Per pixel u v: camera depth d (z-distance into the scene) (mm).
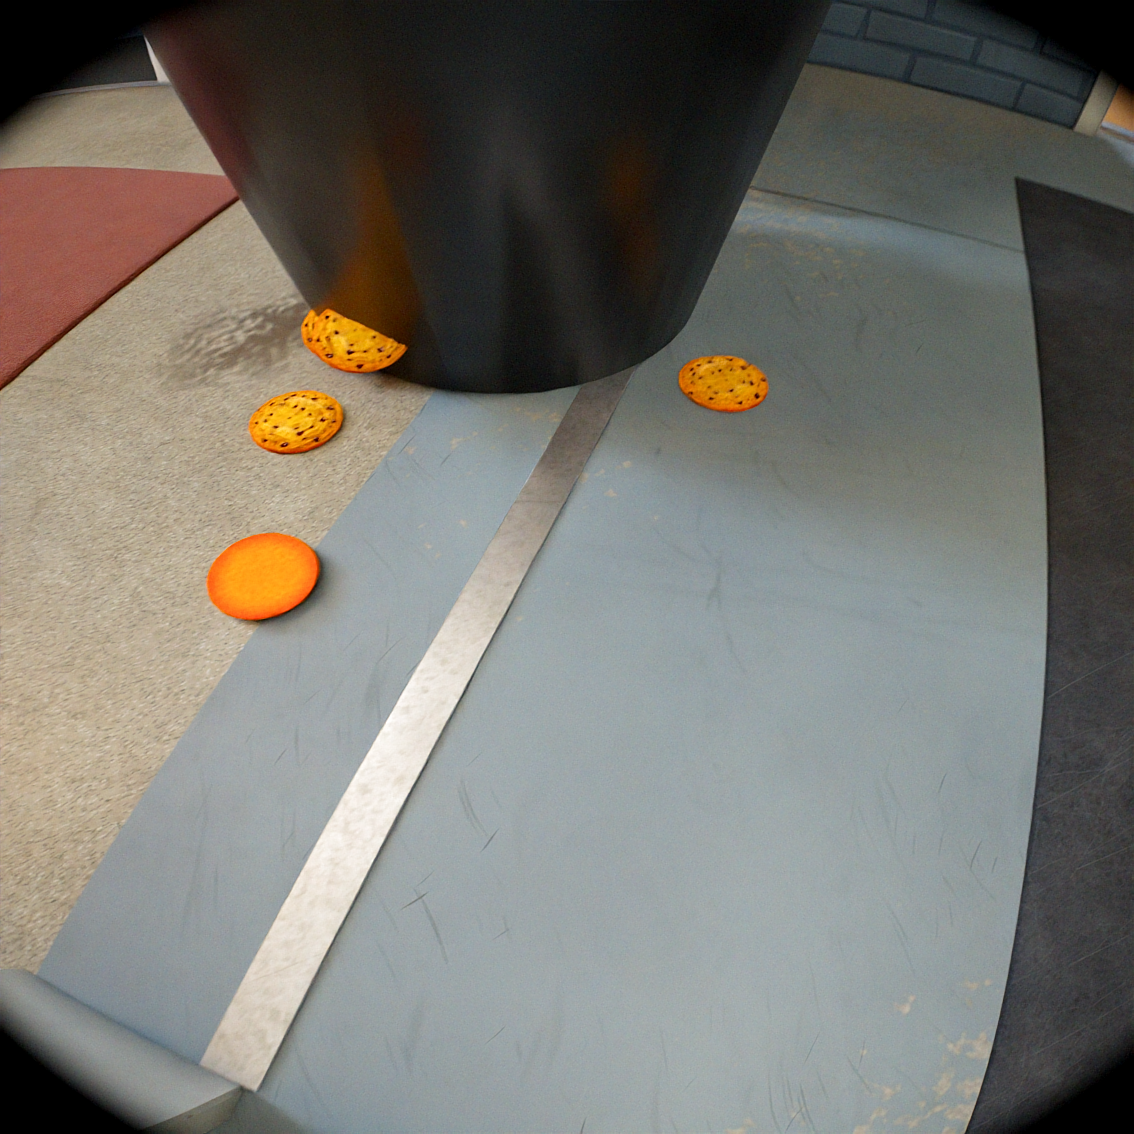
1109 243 870
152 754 449
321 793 440
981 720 481
